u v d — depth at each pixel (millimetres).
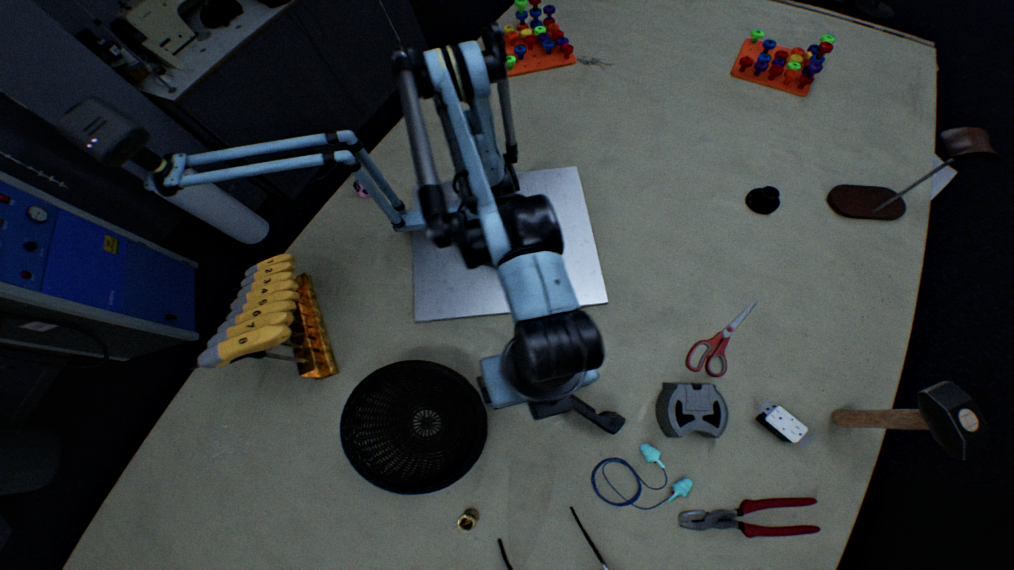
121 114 378
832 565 552
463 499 662
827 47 828
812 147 872
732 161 877
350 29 1752
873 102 911
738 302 748
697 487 631
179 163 510
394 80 2170
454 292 801
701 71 1000
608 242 827
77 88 1089
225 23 1427
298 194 1967
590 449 675
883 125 879
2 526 1425
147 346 1610
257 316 561
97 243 1320
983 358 1345
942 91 1893
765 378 688
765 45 964
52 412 1672
